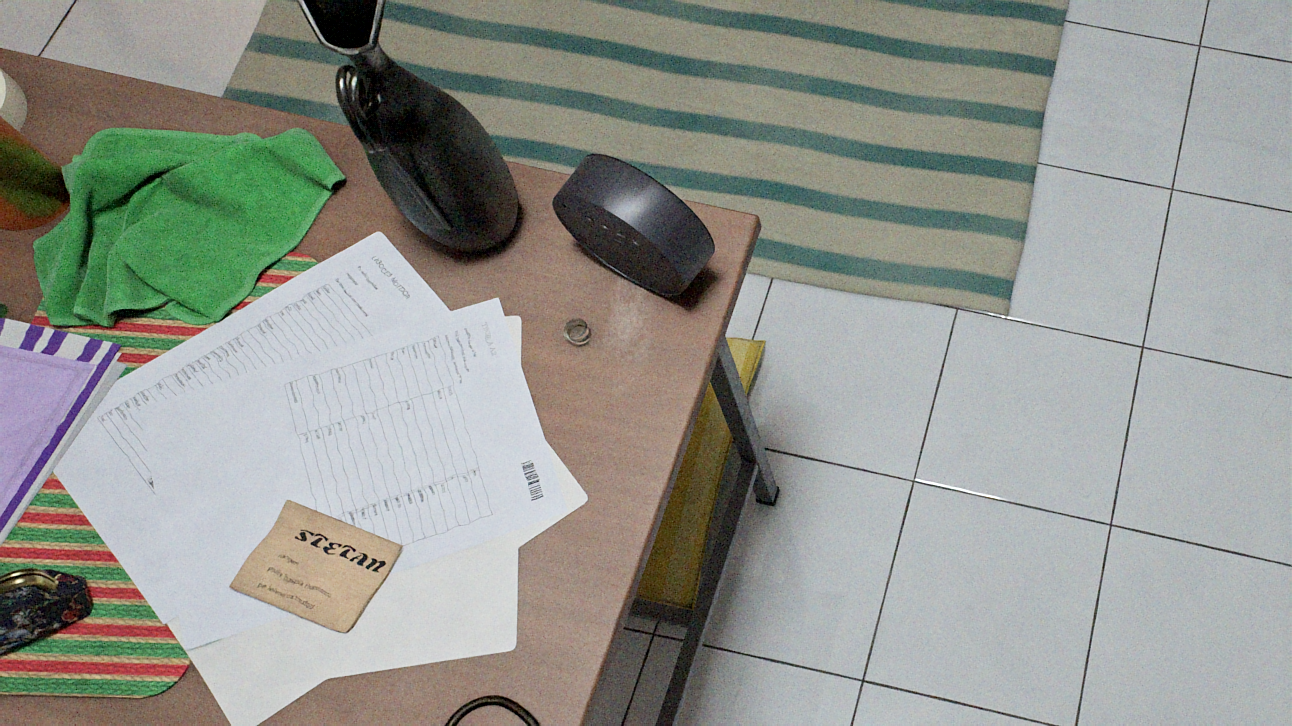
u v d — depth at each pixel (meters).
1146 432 1.858
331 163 1.131
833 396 1.868
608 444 1.046
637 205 0.992
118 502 1.013
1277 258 1.986
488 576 0.997
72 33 2.086
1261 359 1.913
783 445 1.834
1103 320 1.933
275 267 1.101
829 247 1.965
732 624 1.725
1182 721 1.689
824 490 1.807
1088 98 2.103
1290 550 1.790
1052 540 1.786
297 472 1.026
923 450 1.837
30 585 0.933
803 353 1.896
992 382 1.885
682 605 1.690
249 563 0.990
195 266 1.095
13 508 1.007
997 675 1.706
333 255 1.110
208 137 1.151
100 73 1.177
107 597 0.984
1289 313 1.946
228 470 1.023
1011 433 1.851
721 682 1.693
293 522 1.004
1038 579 1.762
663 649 1.709
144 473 1.022
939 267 1.955
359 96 0.912
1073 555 1.777
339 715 0.954
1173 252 1.986
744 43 2.124
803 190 2.010
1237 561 1.781
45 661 0.965
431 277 1.105
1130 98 2.105
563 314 1.094
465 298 1.097
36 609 0.946
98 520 1.007
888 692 1.693
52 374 1.051
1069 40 2.151
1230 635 1.738
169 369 1.059
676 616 1.546
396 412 1.049
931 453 1.835
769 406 1.859
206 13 2.112
